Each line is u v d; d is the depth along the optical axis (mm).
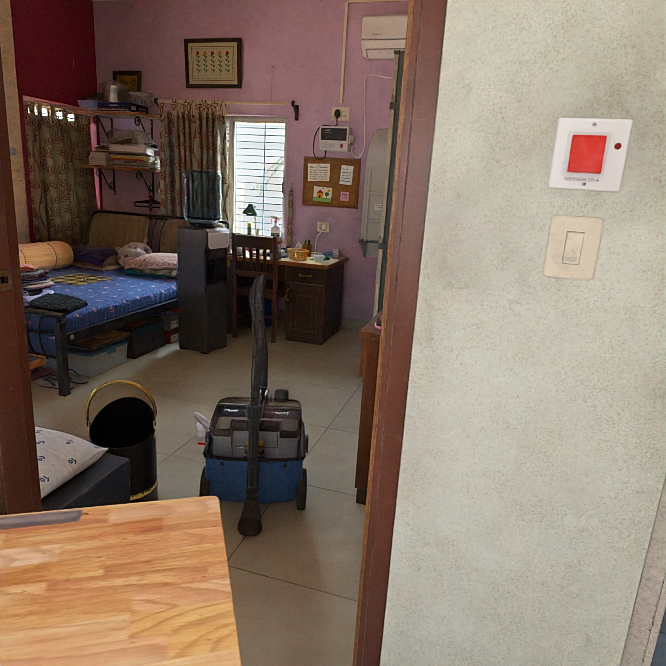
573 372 812
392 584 990
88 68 5133
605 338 788
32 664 633
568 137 734
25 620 694
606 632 891
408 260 861
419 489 930
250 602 1730
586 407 818
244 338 4601
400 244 859
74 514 922
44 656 644
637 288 760
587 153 727
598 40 706
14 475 1278
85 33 5042
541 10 717
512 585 921
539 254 787
